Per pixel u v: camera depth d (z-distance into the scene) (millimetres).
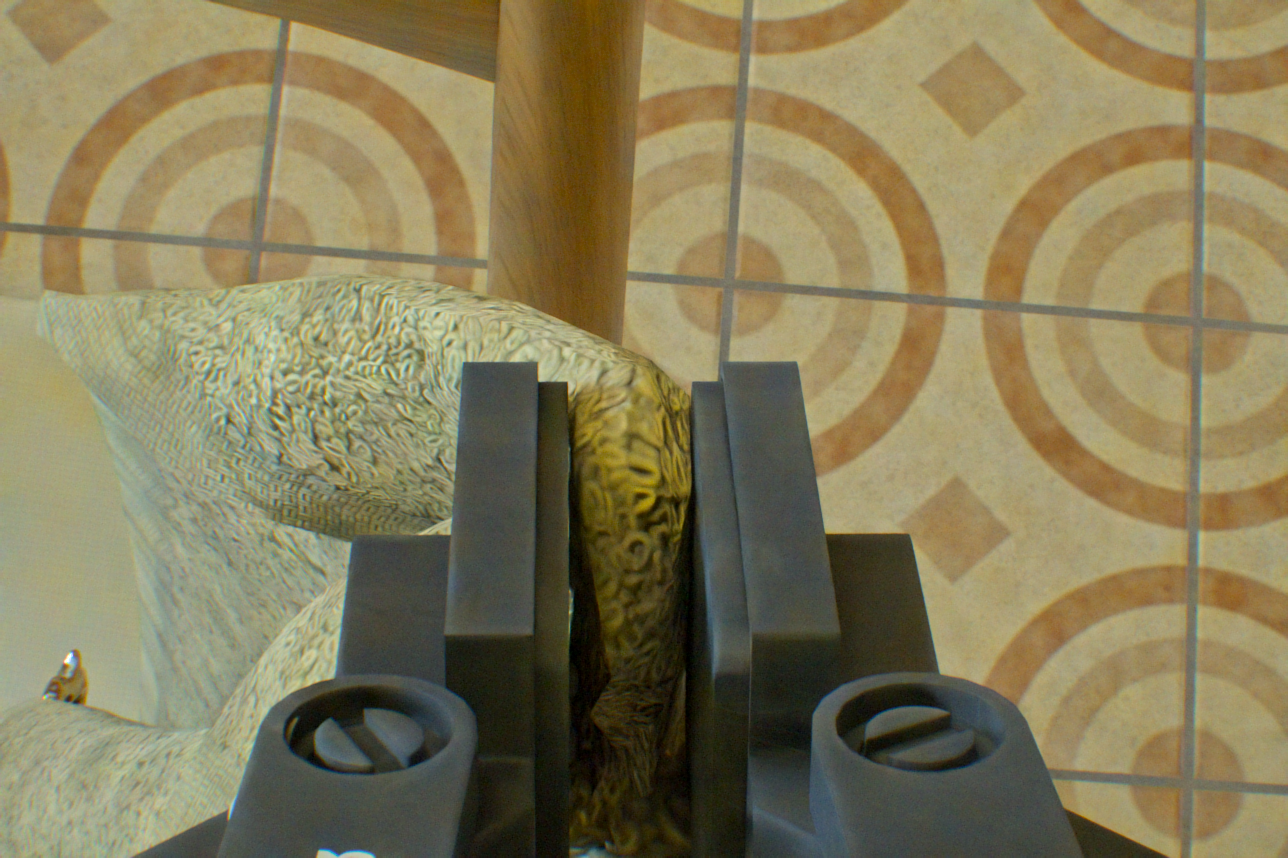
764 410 204
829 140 1360
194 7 1366
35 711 431
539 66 633
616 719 213
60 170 1338
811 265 1341
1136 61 1379
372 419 239
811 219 1347
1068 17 1385
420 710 177
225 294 257
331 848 162
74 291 1321
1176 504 1314
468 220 1340
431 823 164
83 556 810
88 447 820
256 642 350
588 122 653
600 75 638
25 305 832
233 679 376
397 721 174
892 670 190
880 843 163
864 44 1375
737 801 184
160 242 1330
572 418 214
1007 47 1378
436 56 666
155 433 260
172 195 1337
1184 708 1286
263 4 667
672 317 1330
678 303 1332
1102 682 1288
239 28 1363
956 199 1354
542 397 208
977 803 167
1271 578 1306
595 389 212
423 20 653
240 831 163
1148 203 1358
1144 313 1341
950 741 173
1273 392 1332
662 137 1356
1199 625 1298
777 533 189
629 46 637
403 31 660
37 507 814
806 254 1342
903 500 1309
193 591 365
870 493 1309
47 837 383
